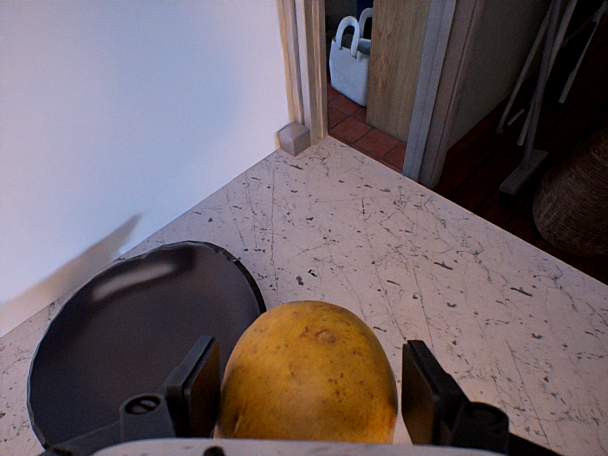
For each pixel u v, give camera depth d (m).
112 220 0.499
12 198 0.399
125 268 0.474
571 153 1.183
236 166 0.608
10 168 0.383
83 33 0.367
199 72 0.475
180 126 0.497
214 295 0.458
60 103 0.385
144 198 0.516
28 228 0.427
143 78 0.430
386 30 1.500
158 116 0.467
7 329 0.474
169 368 0.412
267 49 0.530
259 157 0.635
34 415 0.358
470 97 1.369
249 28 0.493
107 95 0.412
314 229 0.537
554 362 0.396
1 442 0.396
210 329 0.435
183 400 0.115
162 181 0.522
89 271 0.515
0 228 0.407
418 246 0.503
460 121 1.425
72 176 0.432
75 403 0.385
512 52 1.433
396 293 0.463
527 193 1.506
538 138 1.702
